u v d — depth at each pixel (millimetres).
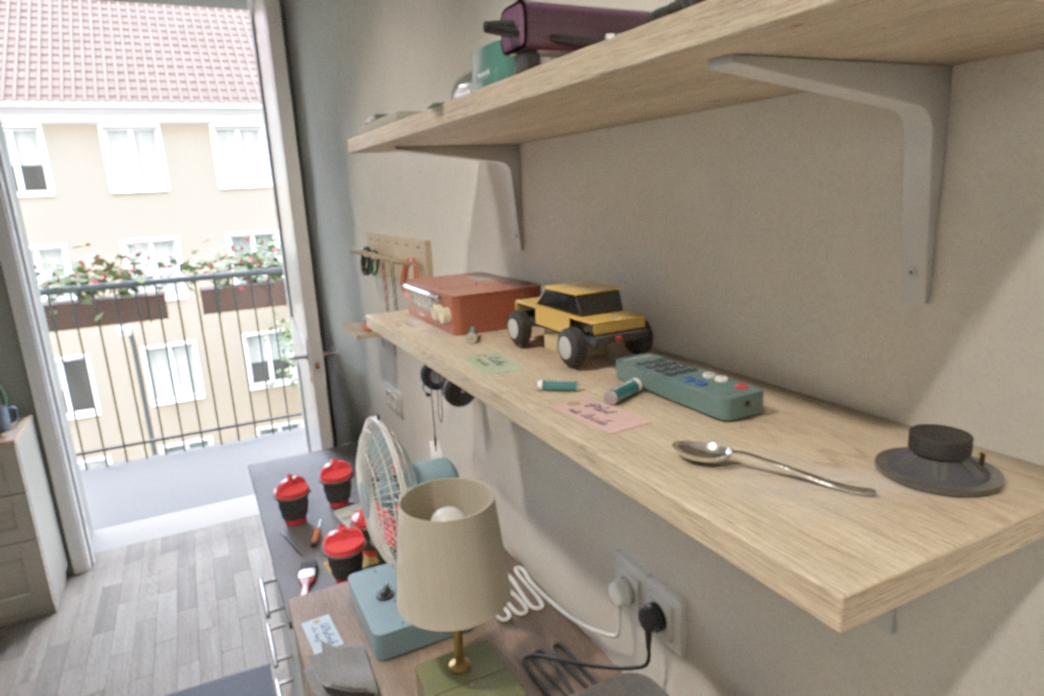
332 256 2670
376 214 1970
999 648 514
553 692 983
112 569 2889
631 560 971
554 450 1150
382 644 1057
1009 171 459
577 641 1091
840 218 582
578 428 581
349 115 2082
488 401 720
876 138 542
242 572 2816
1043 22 347
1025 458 477
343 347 2750
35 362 2645
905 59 442
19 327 2597
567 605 1196
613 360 799
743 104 661
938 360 523
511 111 628
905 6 298
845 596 334
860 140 554
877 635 613
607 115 708
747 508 426
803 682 705
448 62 1313
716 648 829
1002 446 490
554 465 1159
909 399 550
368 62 1808
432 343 936
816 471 473
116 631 2465
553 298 821
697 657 867
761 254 669
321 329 3134
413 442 1980
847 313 590
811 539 386
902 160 525
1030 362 465
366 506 1089
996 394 488
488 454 1438
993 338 484
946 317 513
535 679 1004
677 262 786
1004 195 464
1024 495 425
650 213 817
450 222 1434
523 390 698
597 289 790
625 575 968
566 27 539
